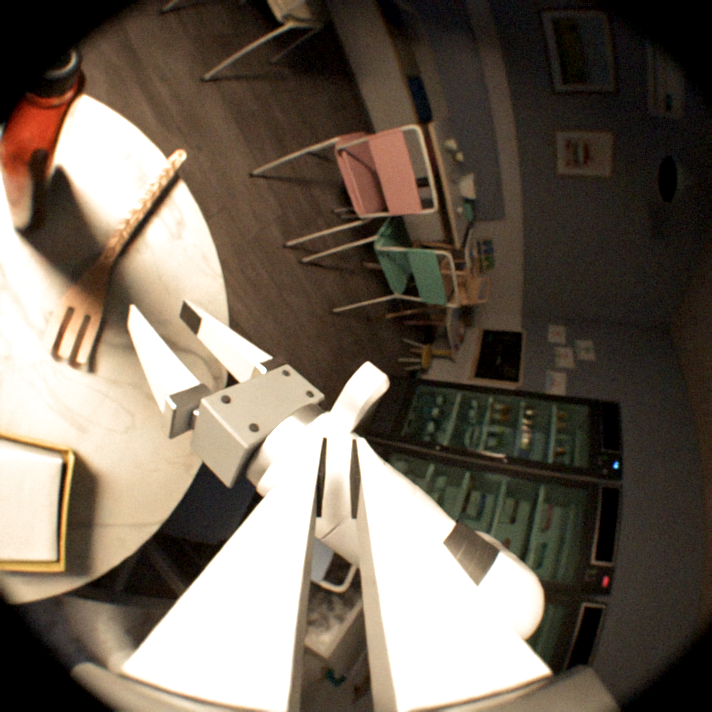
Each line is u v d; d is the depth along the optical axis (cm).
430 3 111.5
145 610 35.8
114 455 25.9
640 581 124.6
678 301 214.6
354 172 109.0
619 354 255.8
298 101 125.5
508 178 219.5
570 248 244.9
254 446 14.7
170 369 16.2
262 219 124.7
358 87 164.4
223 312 39.2
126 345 27.1
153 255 28.5
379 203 130.6
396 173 94.2
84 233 20.5
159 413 31.5
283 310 146.2
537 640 120.1
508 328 336.0
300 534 5.8
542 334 312.6
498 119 179.6
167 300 31.2
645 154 138.9
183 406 14.5
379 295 238.0
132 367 28.0
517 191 225.6
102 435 24.7
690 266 181.0
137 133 21.9
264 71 99.9
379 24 116.0
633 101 112.6
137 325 17.4
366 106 176.6
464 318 308.7
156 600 41.5
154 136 69.9
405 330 295.4
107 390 25.3
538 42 113.3
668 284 209.7
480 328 339.3
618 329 275.0
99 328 23.9
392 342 269.9
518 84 148.5
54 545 15.7
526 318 337.0
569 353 282.6
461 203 171.1
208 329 22.9
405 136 186.0
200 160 89.5
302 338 161.7
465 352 335.0
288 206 137.7
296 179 138.7
